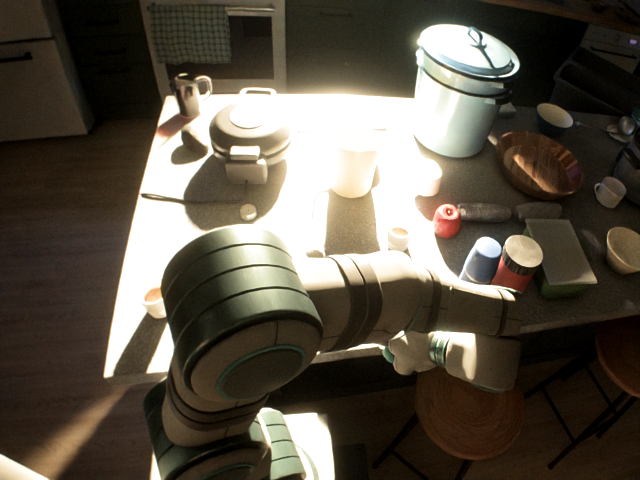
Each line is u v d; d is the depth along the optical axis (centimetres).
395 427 170.2
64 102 193.7
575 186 131.6
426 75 113.0
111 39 190.7
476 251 86.3
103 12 179.1
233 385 26.5
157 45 193.0
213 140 99.2
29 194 186.4
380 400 175.4
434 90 114.9
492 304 55.0
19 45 162.7
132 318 77.7
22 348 144.9
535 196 128.7
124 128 229.5
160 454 34.5
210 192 101.1
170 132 110.0
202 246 26.9
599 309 109.3
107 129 225.9
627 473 180.9
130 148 221.6
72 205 190.1
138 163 216.7
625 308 111.8
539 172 136.9
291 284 28.5
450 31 116.4
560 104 206.0
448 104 115.7
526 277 97.6
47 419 133.9
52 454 128.0
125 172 210.8
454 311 46.5
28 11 153.7
